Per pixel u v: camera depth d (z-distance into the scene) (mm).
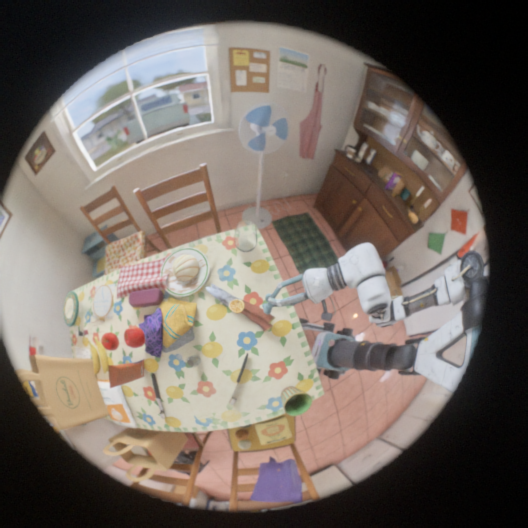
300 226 1565
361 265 229
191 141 857
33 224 347
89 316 475
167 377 399
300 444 617
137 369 349
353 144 970
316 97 573
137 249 924
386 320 311
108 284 547
